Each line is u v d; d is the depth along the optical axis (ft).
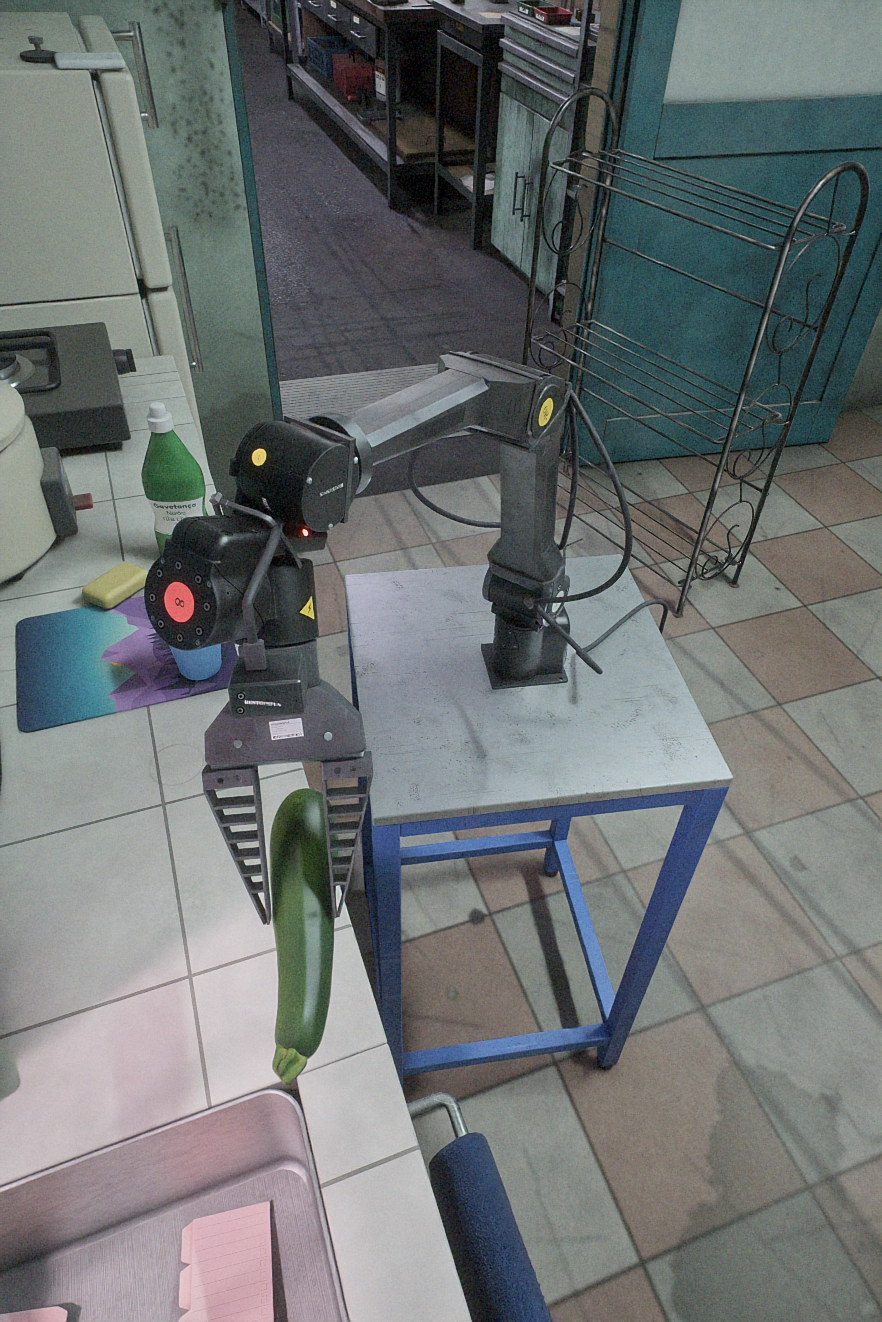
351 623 3.680
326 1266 2.530
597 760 3.177
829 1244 4.419
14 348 4.597
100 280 5.211
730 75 7.311
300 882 2.016
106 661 3.492
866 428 10.434
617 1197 4.524
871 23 7.289
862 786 6.510
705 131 7.511
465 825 3.088
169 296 5.404
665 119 7.378
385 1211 2.160
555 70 11.069
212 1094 2.341
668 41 7.000
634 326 8.632
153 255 5.219
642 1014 5.208
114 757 3.154
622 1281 4.275
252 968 2.594
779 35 7.195
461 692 3.406
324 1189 2.190
